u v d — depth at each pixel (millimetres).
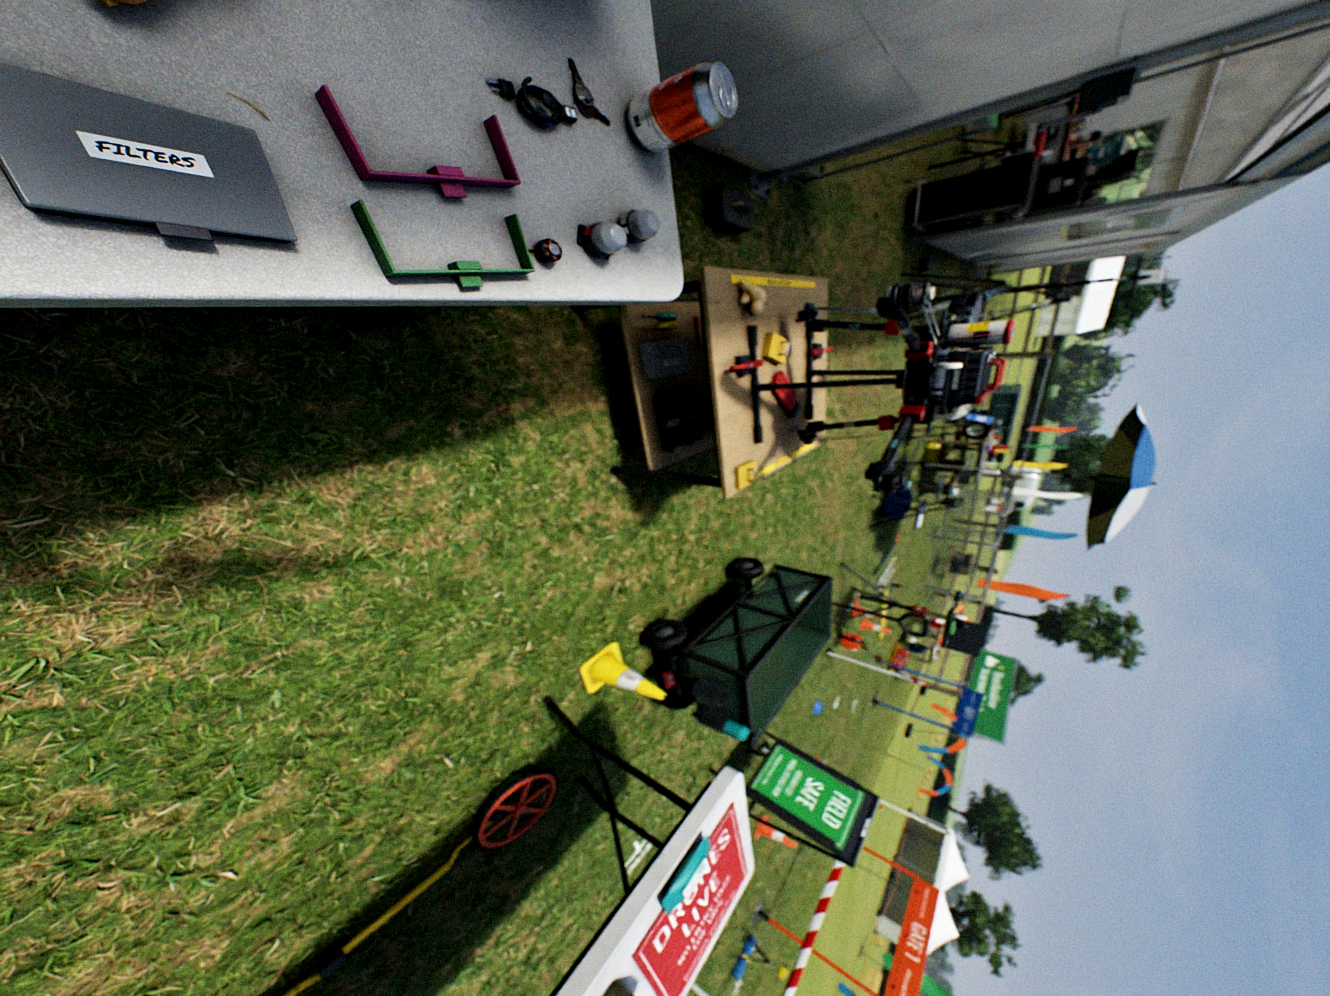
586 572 1694
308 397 947
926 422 1309
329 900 1177
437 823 1403
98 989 877
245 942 1057
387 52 349
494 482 1309
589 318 1471
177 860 931
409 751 1283
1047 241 5002
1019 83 1417
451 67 385
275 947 1110
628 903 989
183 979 979
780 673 2277
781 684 2206
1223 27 1216
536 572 1509
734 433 1347
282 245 325
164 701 869
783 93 1344
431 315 1101
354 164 344
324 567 1027
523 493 1408
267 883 1069
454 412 1191
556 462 1483
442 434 1178
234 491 887
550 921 1947
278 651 983
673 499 2033
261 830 1037
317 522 1003
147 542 810
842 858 2499
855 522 4456
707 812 1163
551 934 1971
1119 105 6714
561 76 462
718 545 2439
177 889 940
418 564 1197
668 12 968
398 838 1310
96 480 751
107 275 269
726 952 3978
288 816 1075
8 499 689
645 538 1931
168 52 270
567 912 2030
